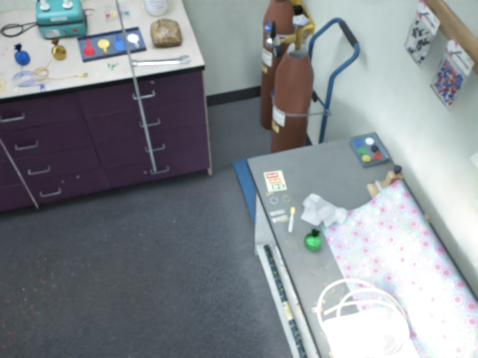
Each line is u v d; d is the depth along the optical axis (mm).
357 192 2149
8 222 3040
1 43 2591
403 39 1974
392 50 2069
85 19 2612
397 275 1910
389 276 1916
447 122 1812
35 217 3060
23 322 2677
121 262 2880
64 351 2587
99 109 2591
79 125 2636
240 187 3195
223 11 3079
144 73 2472
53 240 2966
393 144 2226
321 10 2682
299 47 2294
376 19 2143
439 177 1936
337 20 2383
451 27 1653
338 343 1762
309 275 1918
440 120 1850
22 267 2864
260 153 3363
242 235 2985
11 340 2623
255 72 3504
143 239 2968
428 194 2039
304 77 2354
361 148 2274
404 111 2077
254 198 2983
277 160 2254
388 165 2237
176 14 2750
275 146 2737
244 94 3626
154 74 2477
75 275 2833
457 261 1950
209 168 3200
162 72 2480
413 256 1884
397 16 1982
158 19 2597
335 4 2501
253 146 3400
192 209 3094
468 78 1655
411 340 1775
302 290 1882
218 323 2667
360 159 2229
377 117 2317
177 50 2575
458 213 1870
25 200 2954
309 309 1838
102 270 2850
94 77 2452
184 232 2997
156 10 2702
